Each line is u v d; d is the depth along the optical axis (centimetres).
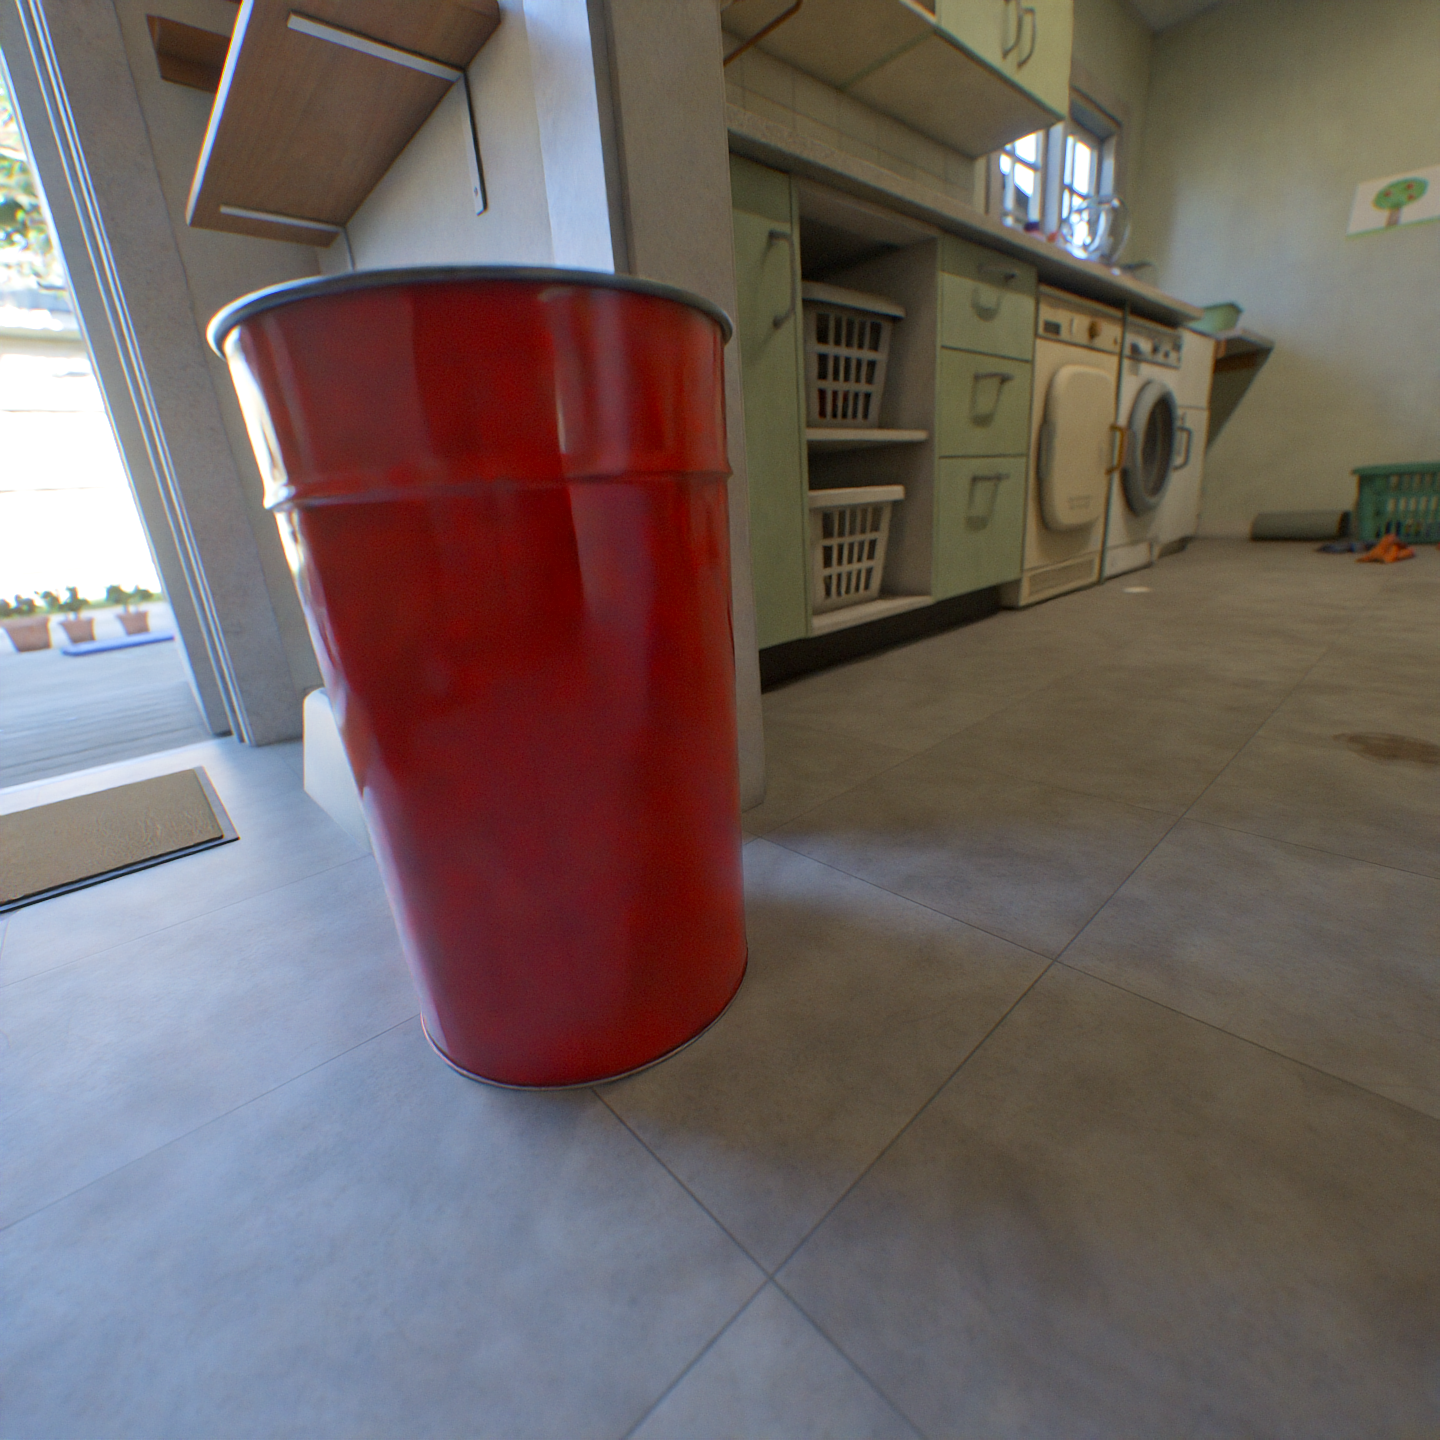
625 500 35.9
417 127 82.7
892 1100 42.6
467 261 83.2
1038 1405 27.8
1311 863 63.8
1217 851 67.2
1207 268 332.3
